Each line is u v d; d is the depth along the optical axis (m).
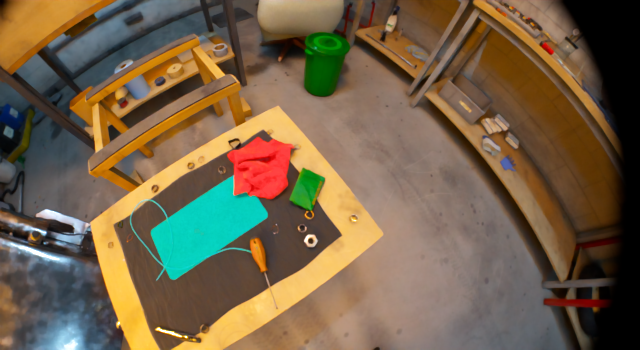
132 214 0.535
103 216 0.534
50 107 0.689
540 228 0.877
